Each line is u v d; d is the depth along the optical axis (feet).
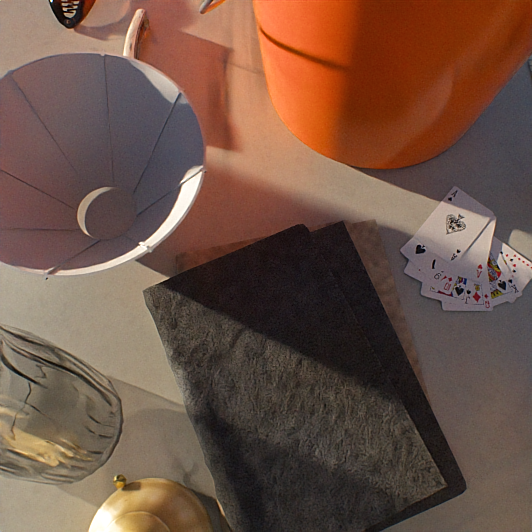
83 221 1.552
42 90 1.415
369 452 1.318
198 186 1.277
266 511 1.269
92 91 1.444
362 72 1.192
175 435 1.368
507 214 1.589
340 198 1.594
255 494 1.279
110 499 1.294
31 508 1.307
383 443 1.325
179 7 1.810
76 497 1.317
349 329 1.416
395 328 1.456
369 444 1.324
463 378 1.431
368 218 1.575
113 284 1.493
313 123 1.484
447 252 1.538
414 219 1.577
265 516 1.265
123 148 1.518
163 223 1.322
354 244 1.522
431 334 1.467
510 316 1.488
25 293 1.480
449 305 1.489
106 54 1.394
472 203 1.588
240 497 1.270
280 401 1.352
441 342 1.461
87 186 1.562
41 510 1.306
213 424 1.324
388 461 1.312
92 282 1.494
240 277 1.455
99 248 1.432
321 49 1.186
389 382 1.373
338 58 1.182
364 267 1.486
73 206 1.543
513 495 1.340
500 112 1.703
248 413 1.341
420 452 1.320
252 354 1.389
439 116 1.341
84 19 1.786
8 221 1.351
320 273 1.464
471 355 1.451
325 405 1.352
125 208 1.568
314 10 1.093
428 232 1.556
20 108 1.407
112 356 1.429
